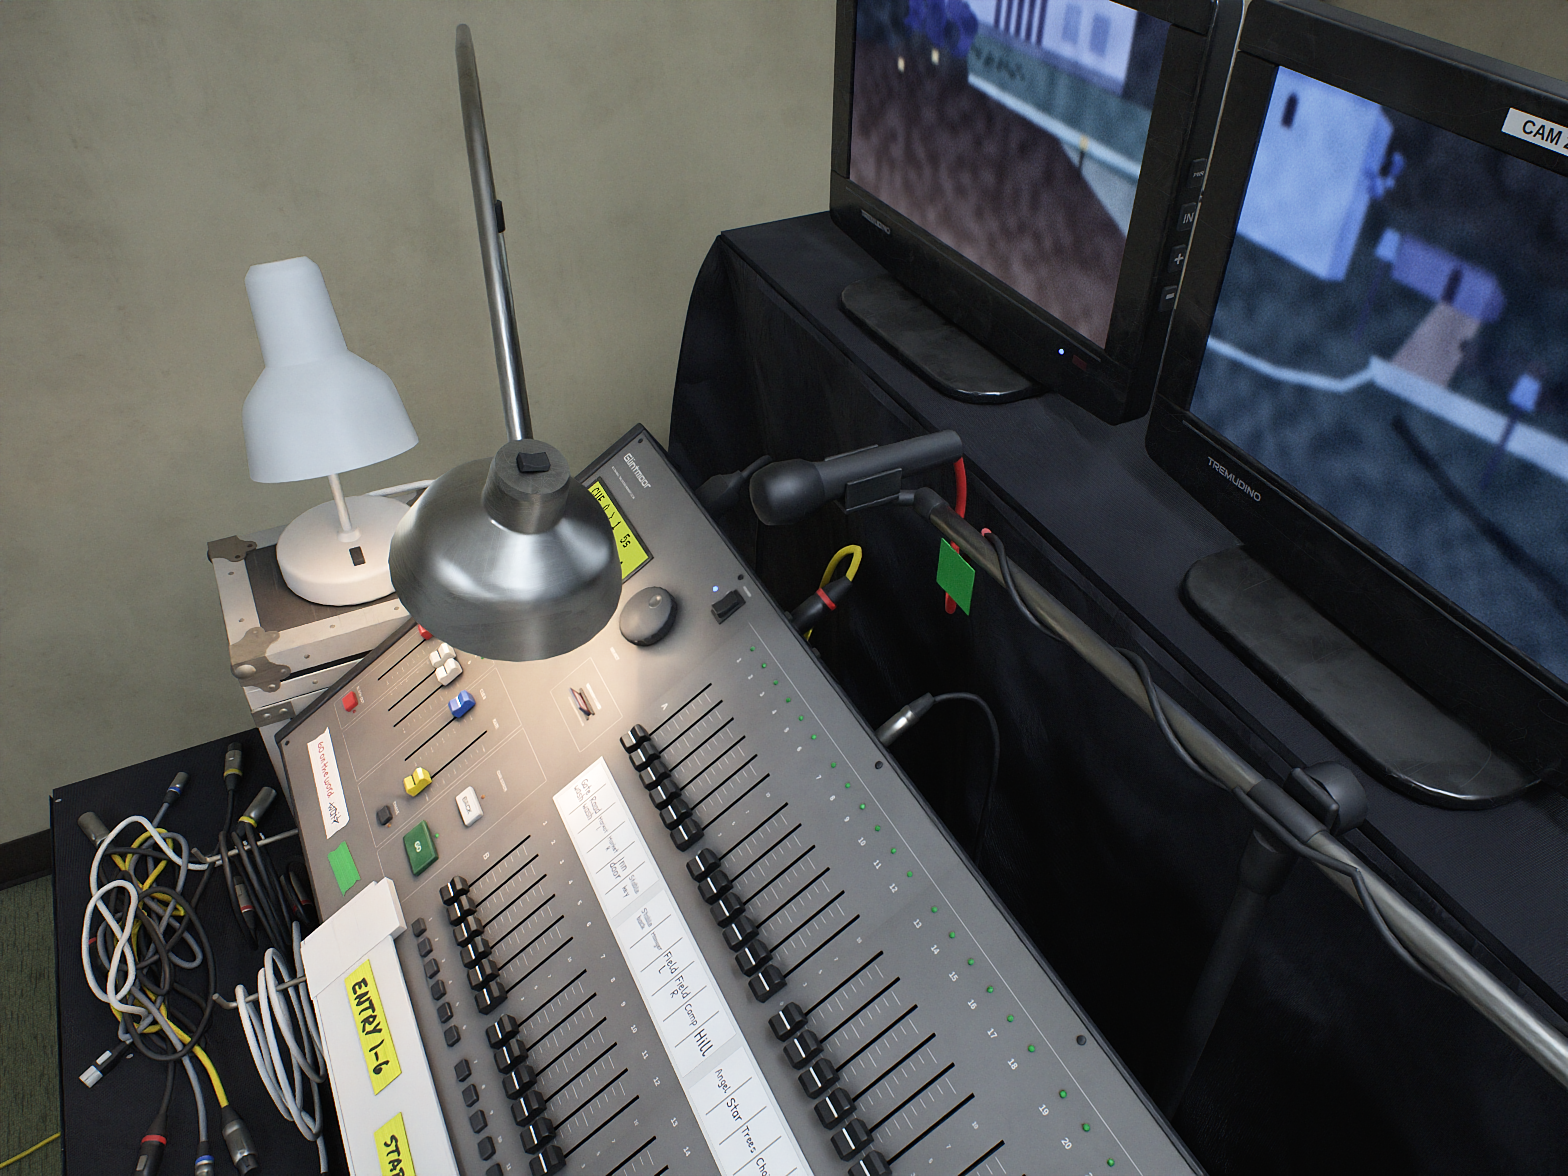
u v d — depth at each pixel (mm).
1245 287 764
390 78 1641
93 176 1552
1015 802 1013
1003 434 967
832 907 730
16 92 1463
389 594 1155
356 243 1749
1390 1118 707
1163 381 854
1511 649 655
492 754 942
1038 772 975
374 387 897
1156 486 912
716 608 895
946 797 1154
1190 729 601
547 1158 722
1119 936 944
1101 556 846
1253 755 731
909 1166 631
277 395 871
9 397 1662
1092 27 823
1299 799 563
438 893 893
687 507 981
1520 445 622
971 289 1035
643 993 762
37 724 1973
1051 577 874
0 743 1963
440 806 940
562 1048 771
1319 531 758
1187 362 826
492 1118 770
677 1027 738
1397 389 681
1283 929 740
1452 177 616
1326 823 552
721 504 1016
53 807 1319
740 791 808
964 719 1054
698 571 936
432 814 940
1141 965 934
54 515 1785
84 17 1450
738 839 789
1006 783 1009
